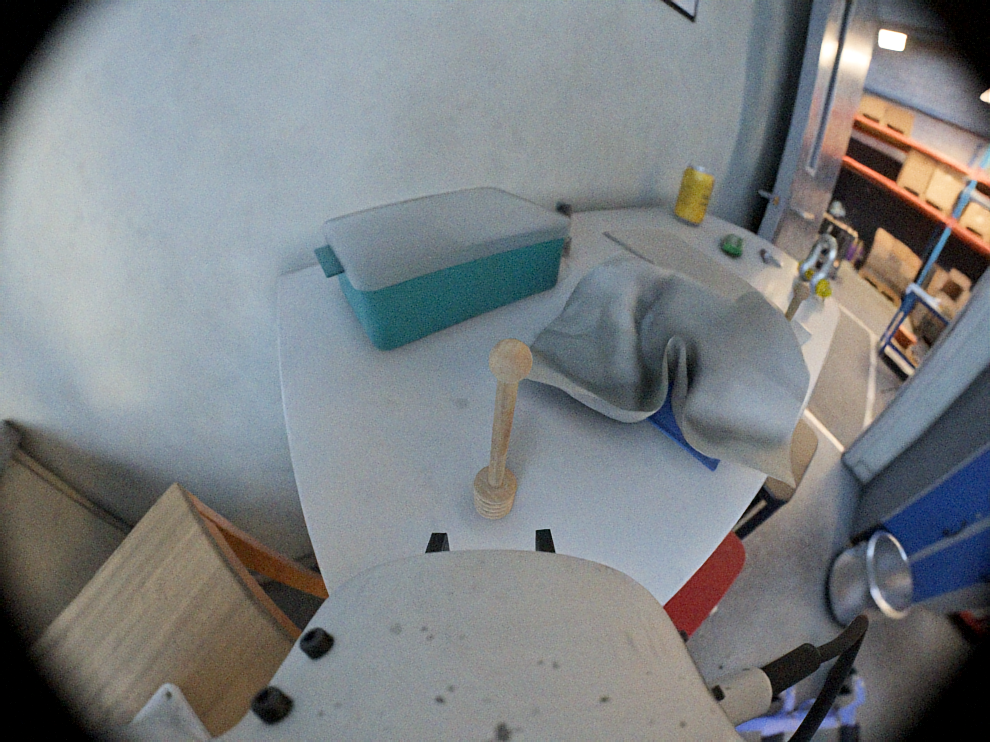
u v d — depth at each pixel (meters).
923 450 0.580
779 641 0.578
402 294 0.220
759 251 0.513
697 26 0.347
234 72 0.167
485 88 0.324
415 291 0.225
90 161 0.111
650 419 0.206
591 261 0.375
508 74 0.322
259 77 0.188
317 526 0.144
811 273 0.405
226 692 0.078
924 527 0.433
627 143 0.488
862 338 2.098
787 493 0.415
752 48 0.426
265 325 0.368
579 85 0.373
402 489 0.166
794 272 0.468
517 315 0.286
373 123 0.293
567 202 0.339
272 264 0.329
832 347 1.893
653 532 0.151
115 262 0.187
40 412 0.154
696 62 0.413
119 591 0.089
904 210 2.857
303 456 0.174
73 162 0.096
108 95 0.089
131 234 0.189
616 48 0.345
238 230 0.279
